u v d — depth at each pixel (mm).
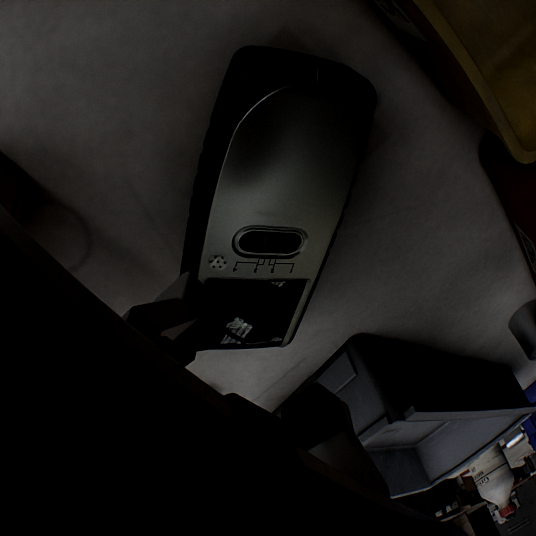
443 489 2797
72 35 128
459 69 116
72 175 167
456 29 157
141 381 55
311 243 189
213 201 163
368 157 199
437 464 475
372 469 110
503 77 166
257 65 134
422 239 247
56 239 185
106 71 143
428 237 247
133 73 147
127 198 182
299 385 321
